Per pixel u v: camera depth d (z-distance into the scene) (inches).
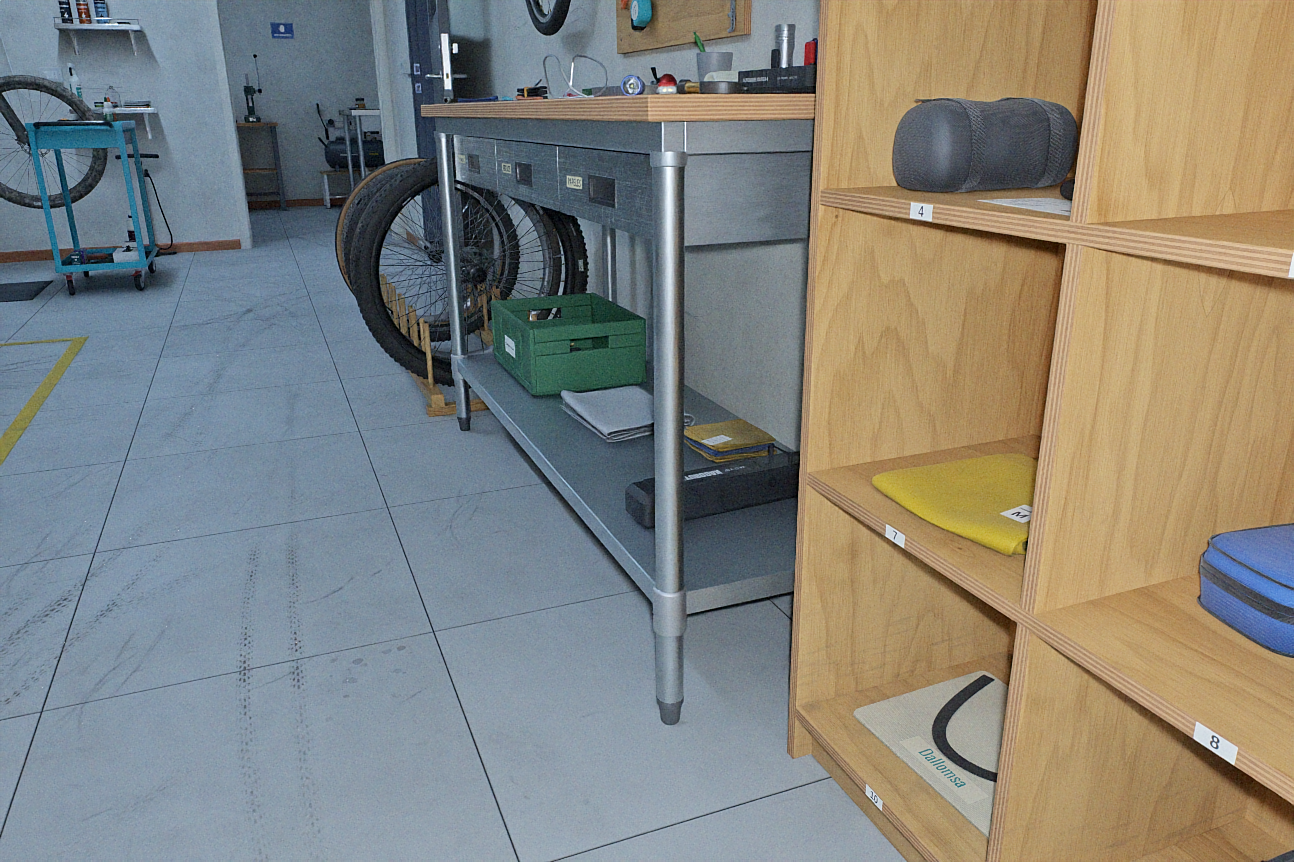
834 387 46.96
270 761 53.71
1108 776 38.90
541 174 69.26
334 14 357.59
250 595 72.23
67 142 185.72
